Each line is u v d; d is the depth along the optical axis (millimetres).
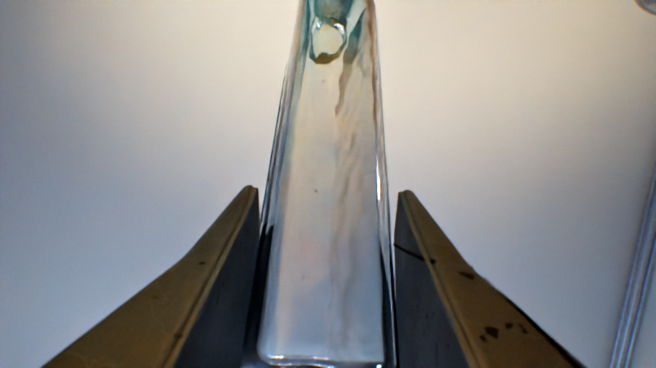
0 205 609
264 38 582
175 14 575
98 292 633
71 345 51
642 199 630
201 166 607
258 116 598
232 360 76
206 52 583
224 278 69
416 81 596
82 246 621
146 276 631
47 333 641
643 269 626
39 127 594
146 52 581
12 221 613
